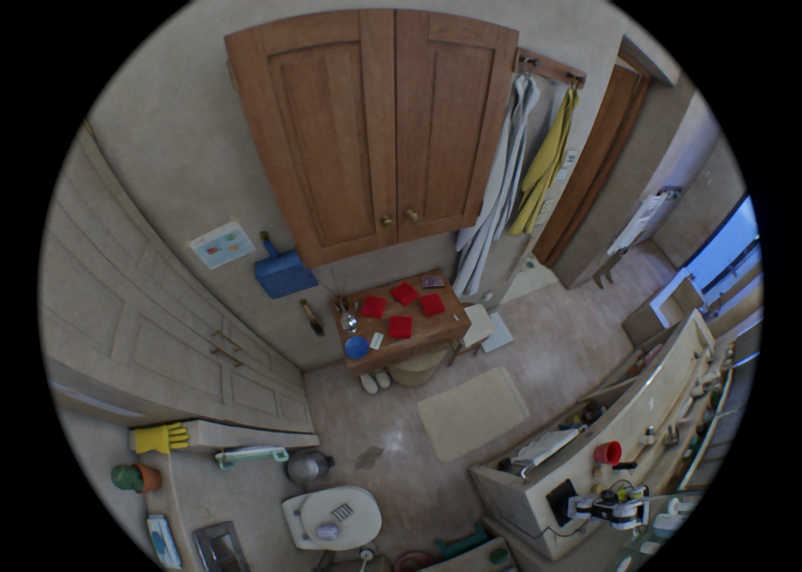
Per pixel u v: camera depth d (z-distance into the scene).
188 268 0.666
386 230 0.693
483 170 0.617
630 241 1.612
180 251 0.600
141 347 0.370
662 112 0.667
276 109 0.324
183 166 0.417
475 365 1.806
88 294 0.229
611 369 1.702
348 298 1.159
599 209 1.546
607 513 0.374
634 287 2.241
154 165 0.364
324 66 0.292
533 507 0.604
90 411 0.264
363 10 0.218
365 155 0.484
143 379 0.344
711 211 1.512
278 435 0.955
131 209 0.379
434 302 1.107
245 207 0.609
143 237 0.438
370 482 1.333
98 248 0.263
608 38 0.344
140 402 0.330
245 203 0.599
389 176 0.546
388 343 1.032
